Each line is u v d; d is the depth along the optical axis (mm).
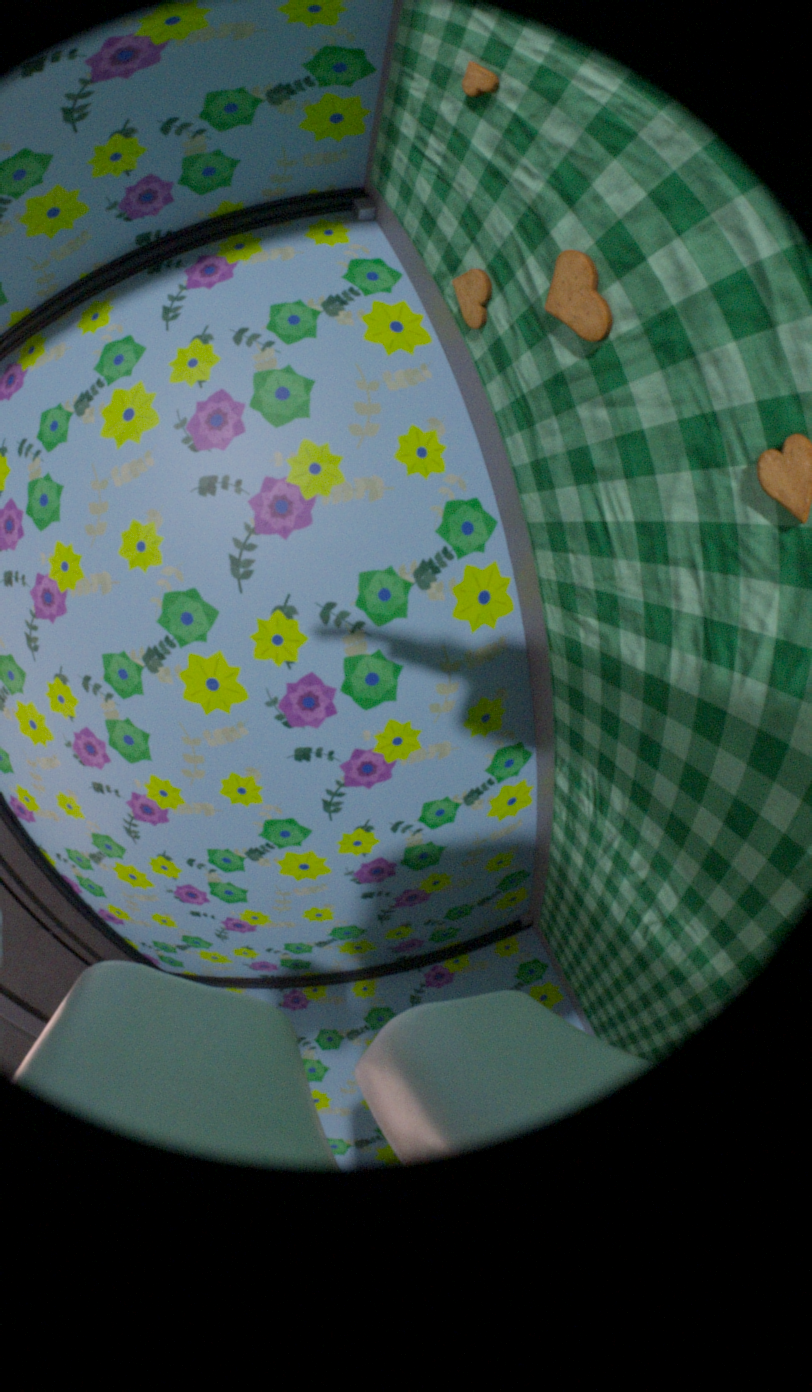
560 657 359
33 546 419
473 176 164
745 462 90
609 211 88
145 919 516
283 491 418
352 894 499
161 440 408
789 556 70
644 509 188
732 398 84
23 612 430
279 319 392
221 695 446
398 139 196
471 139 128
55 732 453
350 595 434
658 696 200
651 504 179
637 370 147
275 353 398
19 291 290
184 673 442
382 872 492
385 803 471
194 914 508
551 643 374
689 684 163
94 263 329
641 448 172
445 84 82
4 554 419
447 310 342
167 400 402
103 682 443
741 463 93
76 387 394
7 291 274
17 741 456
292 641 439
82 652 438
